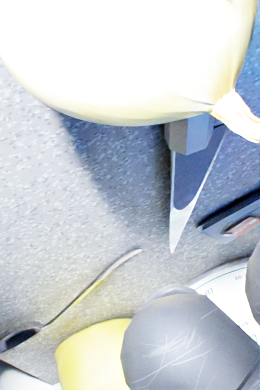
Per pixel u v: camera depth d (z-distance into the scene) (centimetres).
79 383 70.5
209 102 29.4
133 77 27.2
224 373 17.0
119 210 55.7
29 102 41.9
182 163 50.6
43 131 44.6
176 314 17.4
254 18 29.2
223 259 70.5
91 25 26.2
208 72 28.1
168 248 64.2
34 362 75.4
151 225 59.5
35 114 43.0
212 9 26.9
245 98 49.2
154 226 59.9
